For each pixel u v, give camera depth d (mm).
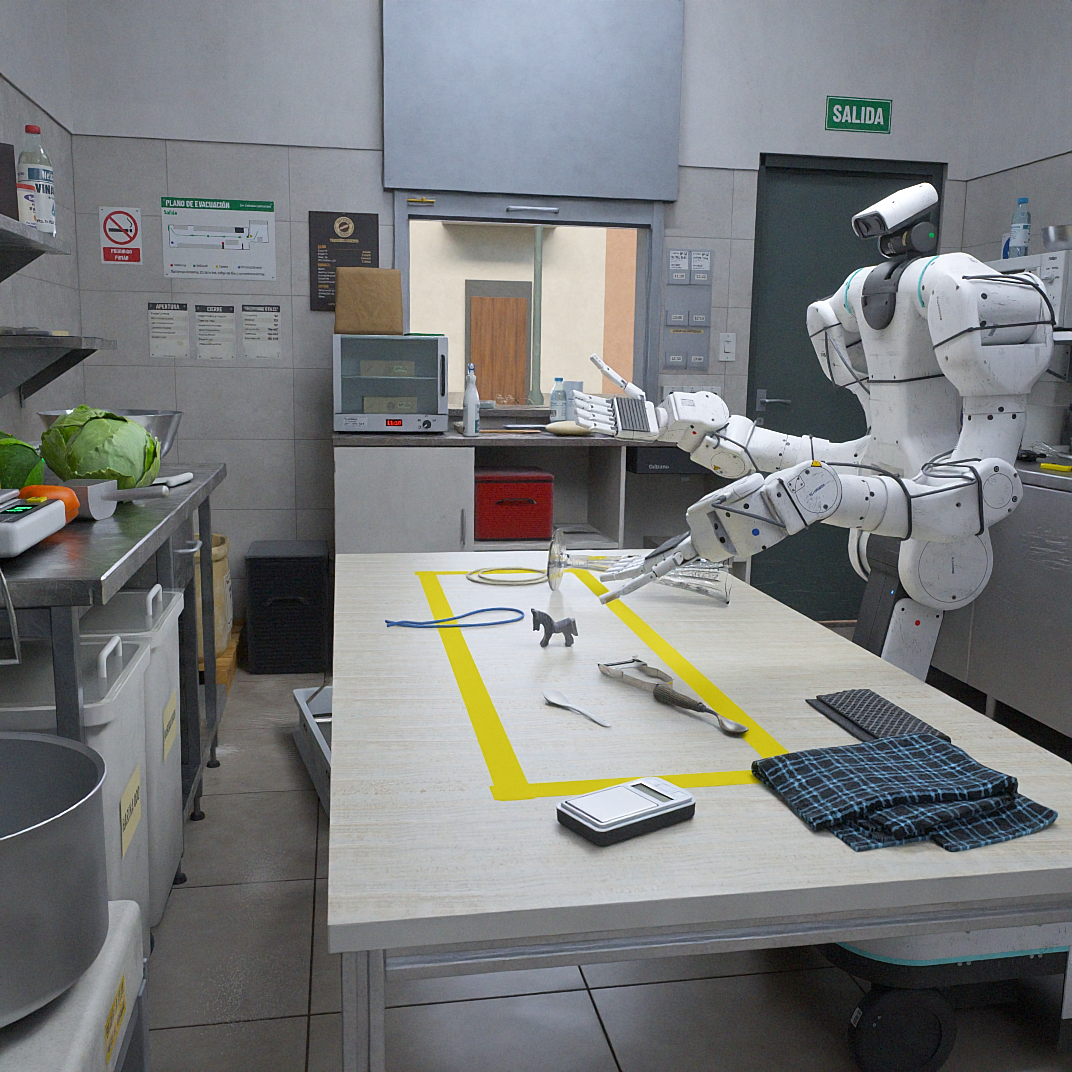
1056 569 3064
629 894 939
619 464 3988
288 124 4063
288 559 3916
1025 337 1558
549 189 4215
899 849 1035
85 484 1984
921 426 1761
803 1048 1854
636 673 1607
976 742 1335
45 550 1615
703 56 4302
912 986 1705
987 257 4466
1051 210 4062
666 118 4251
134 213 4024
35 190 2542
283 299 4175
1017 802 1112
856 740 1335
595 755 1269
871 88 4449
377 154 4149
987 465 1507
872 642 1851
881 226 1718
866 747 1217
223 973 2049
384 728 1349
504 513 3998
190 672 2658
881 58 4436
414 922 893
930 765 1168
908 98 4485
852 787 1114
